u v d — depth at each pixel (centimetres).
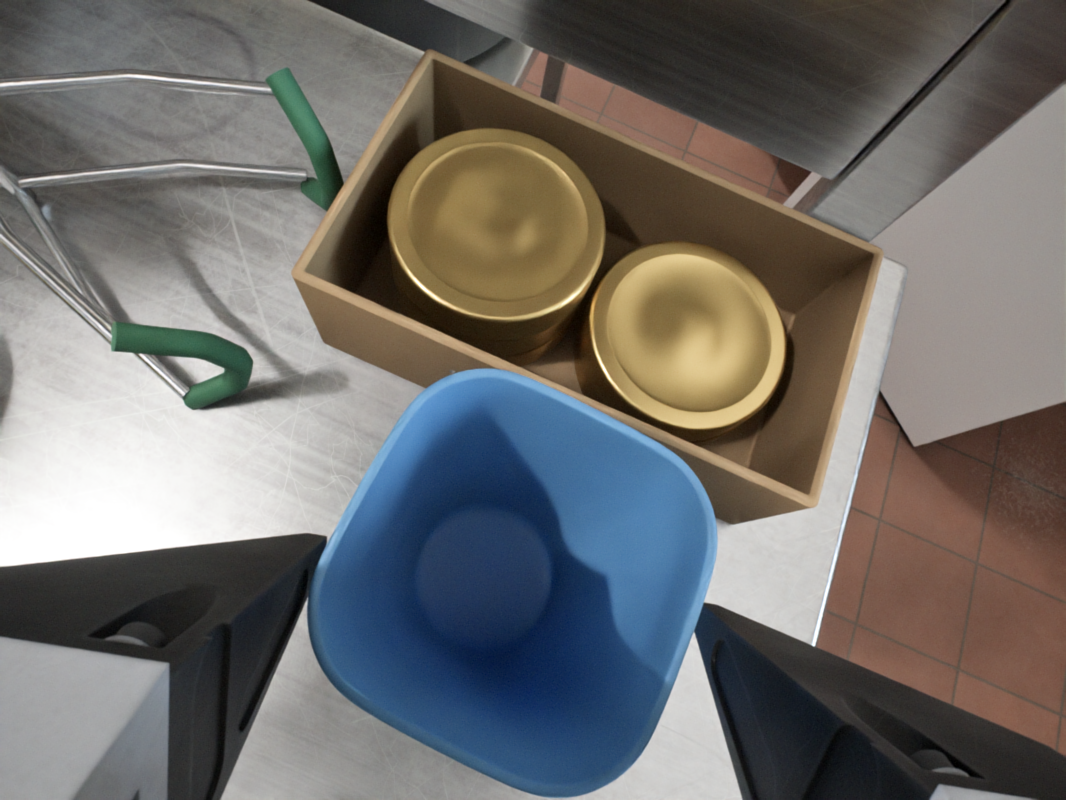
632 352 19.7
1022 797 6.7
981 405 103.7
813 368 20.5
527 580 20.2
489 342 19.4
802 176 136.5
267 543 10.9
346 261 20.1
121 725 5.1
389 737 18.8
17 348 20.6
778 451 20.3
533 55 69.0
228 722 8.0
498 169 19.3
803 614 21.3
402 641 15.1
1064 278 85.2
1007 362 96.9
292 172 22.3
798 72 20.5
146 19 24.7
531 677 15.9
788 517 22.2
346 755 18.5
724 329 20.4
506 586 20.1
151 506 19.8
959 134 20.3
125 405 20.5
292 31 25.3
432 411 12.1
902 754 7.2
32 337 20.8
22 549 19.0
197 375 21.1
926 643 111.4
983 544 117.9
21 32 23.8
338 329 19.7
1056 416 127.4
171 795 6.4
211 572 8.9
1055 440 125.9
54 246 20.7
